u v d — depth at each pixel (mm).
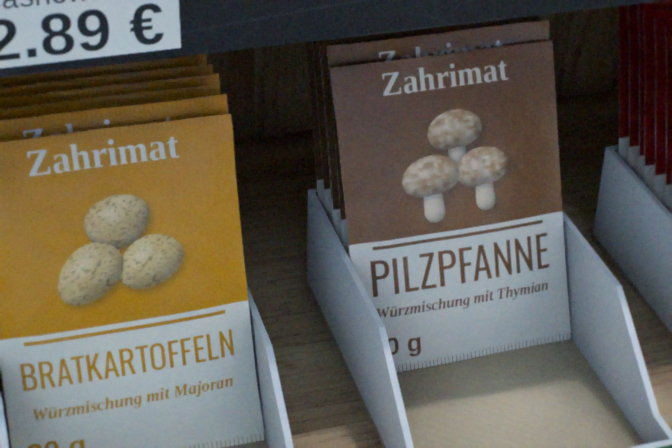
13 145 583
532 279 693
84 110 595
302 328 719
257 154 864
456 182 672
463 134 669
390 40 657
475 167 673
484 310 689
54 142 589
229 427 635
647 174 727
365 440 649
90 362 609
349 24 473
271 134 886
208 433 634
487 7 485
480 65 669
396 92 657
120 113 599
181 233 609
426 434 648
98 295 604
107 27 447
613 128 900
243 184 835
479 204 677
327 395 675
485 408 664
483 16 486
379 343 624
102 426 618
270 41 467
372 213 665
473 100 669
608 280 658
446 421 655
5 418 634
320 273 716
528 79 676
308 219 725
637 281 745
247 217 805
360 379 667
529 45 674
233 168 612
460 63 665
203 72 632
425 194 669
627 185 740
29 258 593
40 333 600
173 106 603
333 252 683
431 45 664
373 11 472
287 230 794
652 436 636
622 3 501
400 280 674
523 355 698
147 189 602
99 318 606
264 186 833
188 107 605
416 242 672
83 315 604
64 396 609
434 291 680
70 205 594
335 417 662
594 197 830
